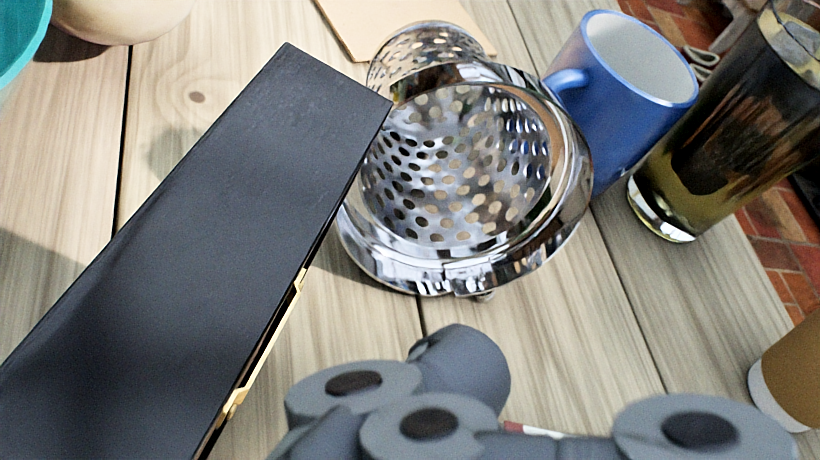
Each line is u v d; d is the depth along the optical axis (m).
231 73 0.385
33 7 0.262
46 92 0.325
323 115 0.173
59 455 0.104
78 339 0.115
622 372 0.371
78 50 0.349
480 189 0.374
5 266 0.268
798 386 0.368
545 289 0.384
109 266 0.125
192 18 0.399
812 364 0.359
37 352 0.111
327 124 0.172
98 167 0.312
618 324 0.392
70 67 0.340
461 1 0.539
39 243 0.279
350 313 0.321
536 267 0.337
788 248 2.018
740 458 0.062
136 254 0.129
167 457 0.110
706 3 2.961
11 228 0.278
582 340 0.373
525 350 0.352
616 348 0.380
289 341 0.299
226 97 0.372
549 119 0.311
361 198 0.326
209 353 0.123
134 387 0.114
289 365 0.293
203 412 0.117
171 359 0.120
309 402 0.084
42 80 0.329
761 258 1.929
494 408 0.101
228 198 0.146
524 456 0.067
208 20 0.403
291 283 0.140
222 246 0.138
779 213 2.125
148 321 0.122
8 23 0.285
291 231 0.147
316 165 0.162
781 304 0.471
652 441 0.066
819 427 0.380
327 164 0.164
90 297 0.121
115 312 0.121
